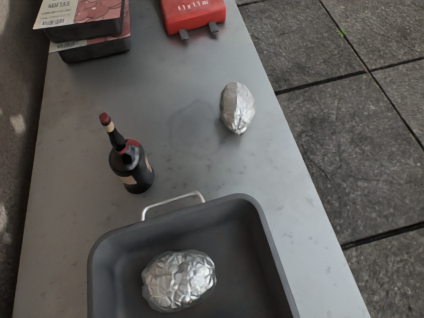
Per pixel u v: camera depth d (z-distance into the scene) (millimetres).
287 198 459
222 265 413
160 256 380
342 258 408
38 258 441
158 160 514
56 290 415
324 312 376
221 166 498
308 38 978
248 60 627
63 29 593
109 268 403
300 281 397
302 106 832
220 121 548
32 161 629
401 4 1032
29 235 461
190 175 494
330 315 374
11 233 516
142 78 623
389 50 919
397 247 618
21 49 676
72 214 474
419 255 606
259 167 491
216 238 434
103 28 600
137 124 560
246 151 510
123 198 481
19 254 526
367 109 808
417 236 626
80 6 603
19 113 616
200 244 431
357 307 376
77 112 587
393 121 782
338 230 646
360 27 986
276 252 356
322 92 853
